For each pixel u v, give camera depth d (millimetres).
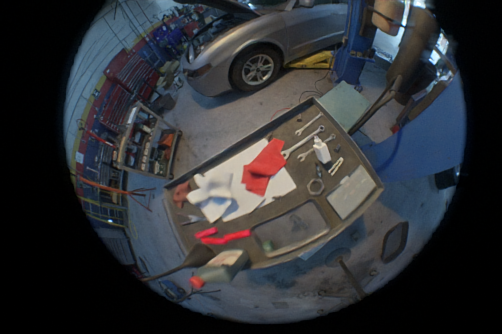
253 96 1651
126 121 901
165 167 1276
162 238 868
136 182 1429
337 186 311
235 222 332
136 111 839
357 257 468
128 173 1595
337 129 409
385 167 509
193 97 1974
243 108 1593
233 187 394
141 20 1596
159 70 2892
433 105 143
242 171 415
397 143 407
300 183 359
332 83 1495
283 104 1494
